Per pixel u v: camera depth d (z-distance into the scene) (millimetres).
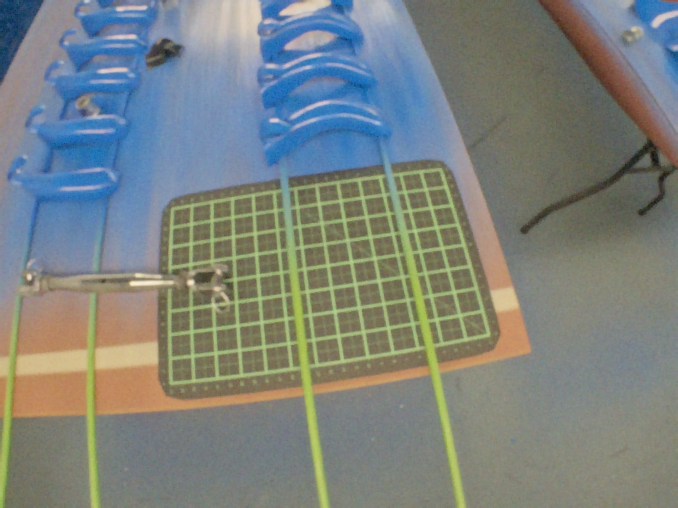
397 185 421
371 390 1049
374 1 568
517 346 354
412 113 466
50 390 335
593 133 1412
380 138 441
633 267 1181
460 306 368
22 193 433
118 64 525
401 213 403
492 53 1590
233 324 362
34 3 1220
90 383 333
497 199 1283
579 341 1088
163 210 413
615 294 1144
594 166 1345
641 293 1143
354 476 959
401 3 565
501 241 1222
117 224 410
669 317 1107
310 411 327
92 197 407
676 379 1024
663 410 989
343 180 424
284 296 373
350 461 974
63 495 907
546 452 966
